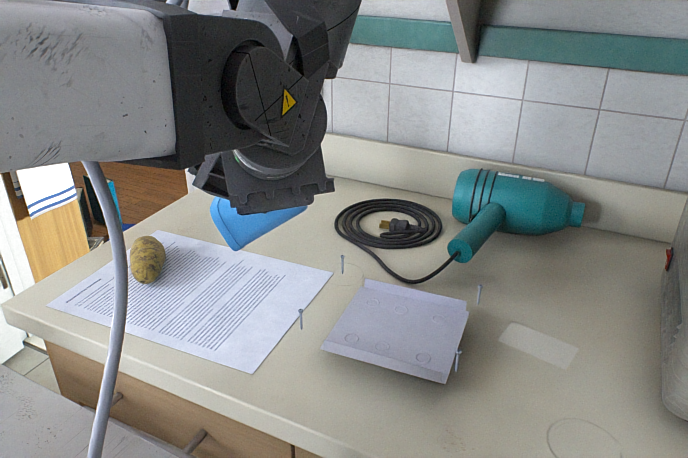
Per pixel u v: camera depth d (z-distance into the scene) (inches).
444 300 25.81
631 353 24.35
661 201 31.71
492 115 34.52
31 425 21.06
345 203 37.12
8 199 74.72
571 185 33.58
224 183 24.13
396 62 35.78
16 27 6.64
